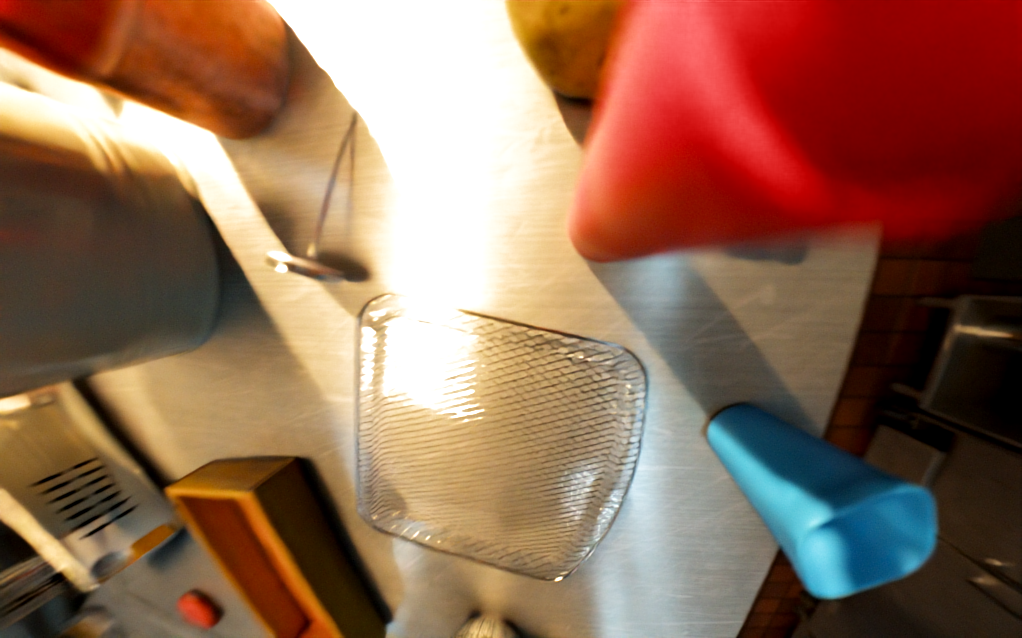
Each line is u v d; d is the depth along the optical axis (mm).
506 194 177
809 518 103
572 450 219
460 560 270
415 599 300
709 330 181
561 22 104
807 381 181
